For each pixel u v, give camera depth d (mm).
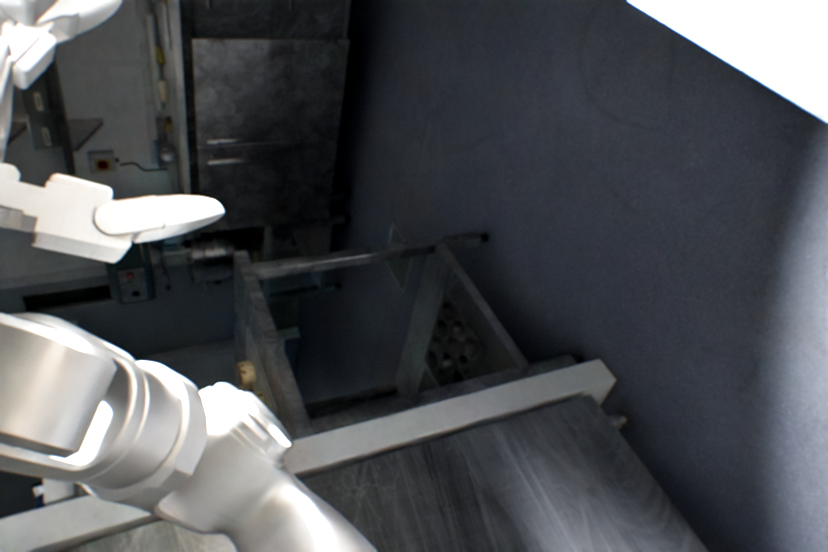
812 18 303
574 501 1451
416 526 1338
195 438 310
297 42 2664
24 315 244
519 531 1371
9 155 3153
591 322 1825
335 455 1430
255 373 1749
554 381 1719
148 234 280
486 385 1729
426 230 2697
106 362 251
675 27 374
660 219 1538
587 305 1830
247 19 2515
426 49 2459
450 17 2266
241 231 3773
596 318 1803
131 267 3179
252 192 3081
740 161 1322
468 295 2012
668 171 1495
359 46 3050
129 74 3128
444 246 2160
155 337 4482
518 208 2066
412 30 2539
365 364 3676
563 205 1859
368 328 3537
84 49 2969
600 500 1465
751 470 1412
